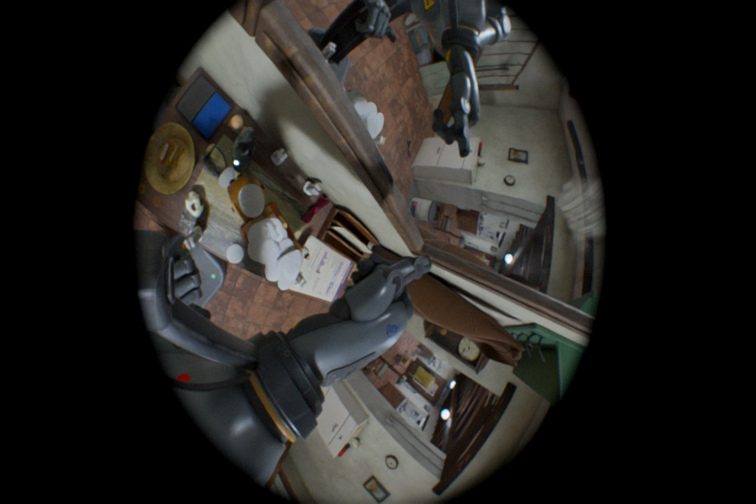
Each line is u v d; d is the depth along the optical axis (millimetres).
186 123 200
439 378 5622
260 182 400
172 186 203
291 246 358
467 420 1862
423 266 142
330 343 79
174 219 232
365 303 99
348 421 1195
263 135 370
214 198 310
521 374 485
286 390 52
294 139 316
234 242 378
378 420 1263
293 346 72
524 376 448
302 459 1296
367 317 96
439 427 3374
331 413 1319
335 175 367
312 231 580
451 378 5639
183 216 250
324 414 1348
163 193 180
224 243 355
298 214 519
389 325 102
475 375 1019
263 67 148
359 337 89
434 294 536
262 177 400
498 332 383
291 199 487
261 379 51
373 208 405
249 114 316
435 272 578
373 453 1066
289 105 209
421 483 687
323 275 664
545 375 295
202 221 295
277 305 1291
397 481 788
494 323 409
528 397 638
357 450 1148
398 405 3785
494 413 747
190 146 216
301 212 525
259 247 293
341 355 80
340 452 1051
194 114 208
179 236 494
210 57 140
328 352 77
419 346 6780
